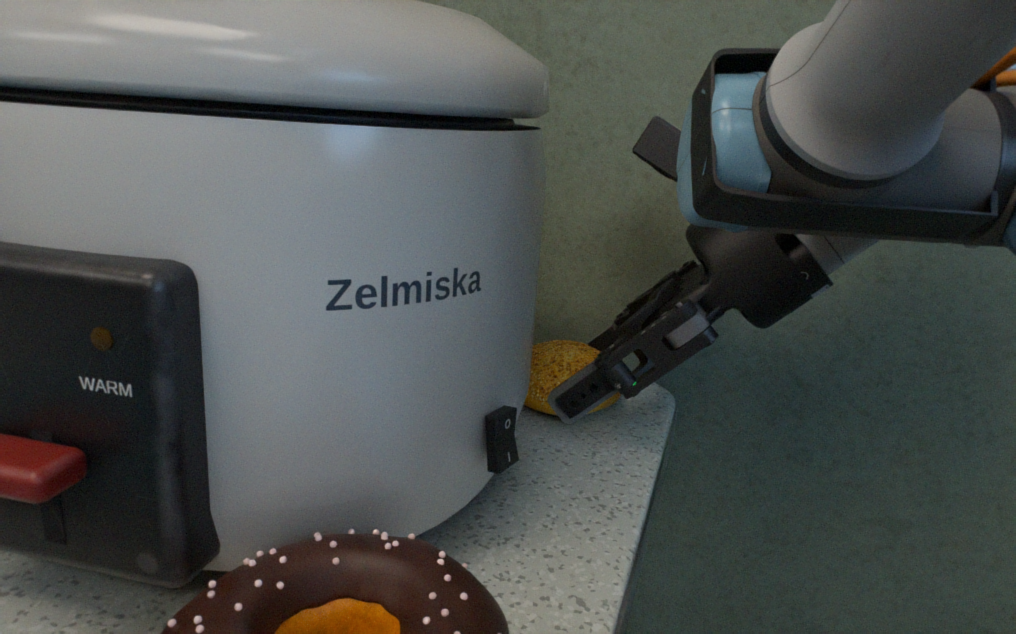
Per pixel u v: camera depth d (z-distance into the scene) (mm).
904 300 479
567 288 551
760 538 552
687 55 485
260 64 206
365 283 233
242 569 223
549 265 552
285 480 243
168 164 211
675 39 485
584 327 555
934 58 201
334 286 229
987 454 486
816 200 270
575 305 553
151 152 211
